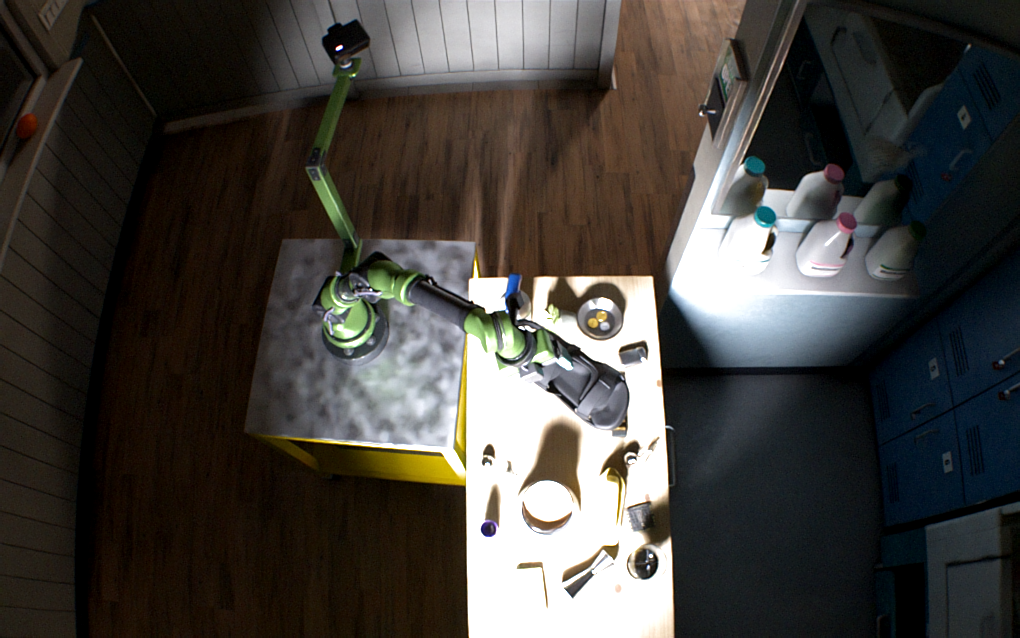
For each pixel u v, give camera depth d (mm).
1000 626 1401
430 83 2804
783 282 1412
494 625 1379
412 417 1638
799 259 1405
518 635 1373
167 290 2574
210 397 2441
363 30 1246
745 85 999
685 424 2434
